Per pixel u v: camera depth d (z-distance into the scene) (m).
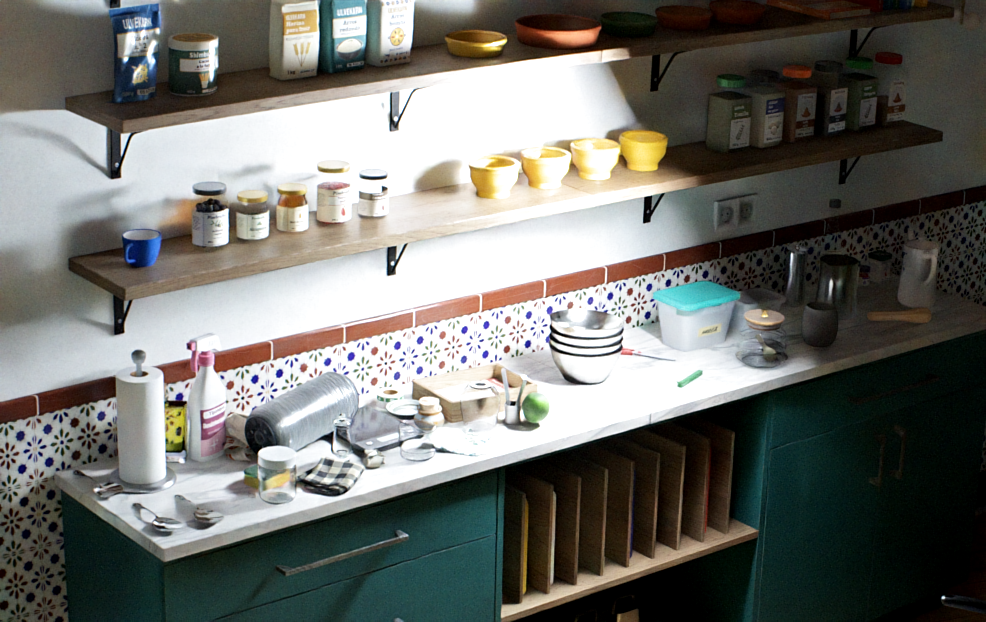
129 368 4.526
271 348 4.908
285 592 4.566
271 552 4.509
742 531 5.587
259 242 4.646
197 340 4.603
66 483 4.553
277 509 4.499
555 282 5.467
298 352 4.966
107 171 4.481
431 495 4.780
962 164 6.494
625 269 5.624
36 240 4.407
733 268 5.919
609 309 5.638
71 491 4.543
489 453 4.857
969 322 5.943
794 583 5.766
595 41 5.066
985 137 6.534
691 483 5.484
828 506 5.770
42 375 4.512
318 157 4.861
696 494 5.479
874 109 5.909
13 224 4.356
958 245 6.583
